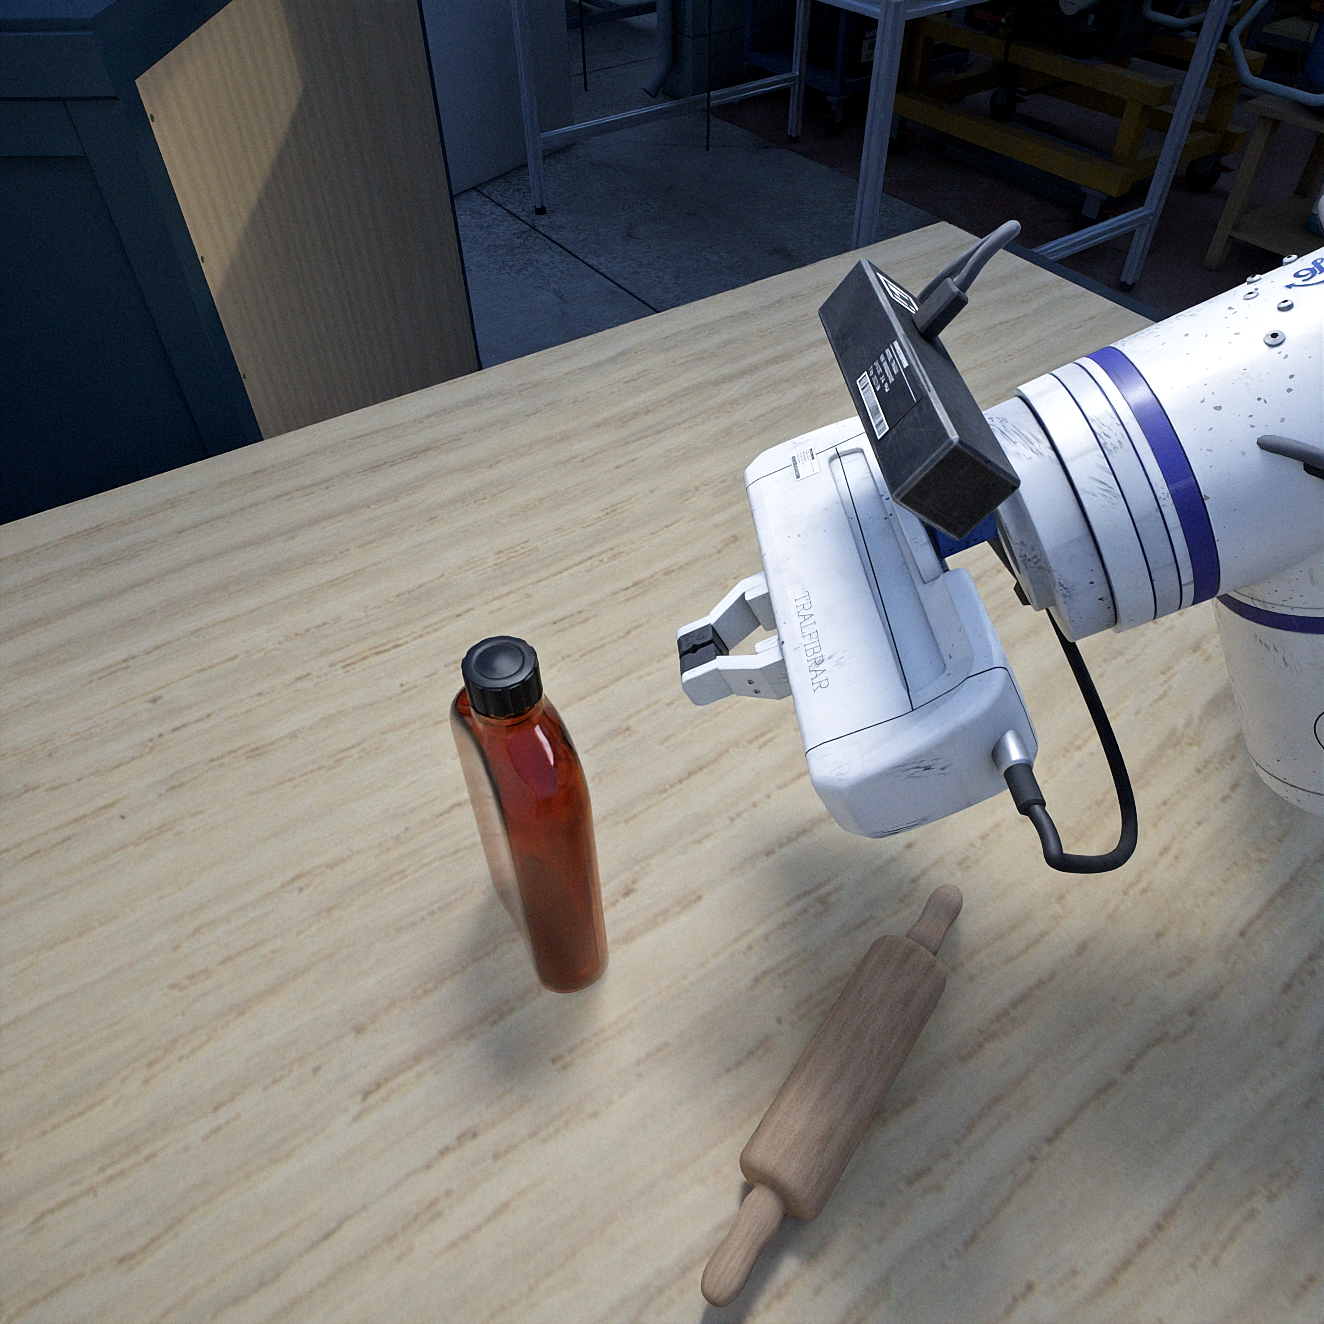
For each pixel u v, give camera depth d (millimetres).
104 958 549
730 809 612
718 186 3233
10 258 894
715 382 958
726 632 423
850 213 3070
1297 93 2262
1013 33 3048
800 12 3210
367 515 822
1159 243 2889
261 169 1052
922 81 3265
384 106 1478
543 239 2972
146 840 603
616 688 684
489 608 741
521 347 2526
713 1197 461
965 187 3196
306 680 693
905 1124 482
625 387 954
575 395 946
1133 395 328
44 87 781
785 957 544
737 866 584
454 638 720
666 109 3128
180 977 541
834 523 406
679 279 2776
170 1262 446
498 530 805
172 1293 438
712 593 749
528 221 3064
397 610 741
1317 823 599
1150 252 2849
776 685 393
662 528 804
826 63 3593
